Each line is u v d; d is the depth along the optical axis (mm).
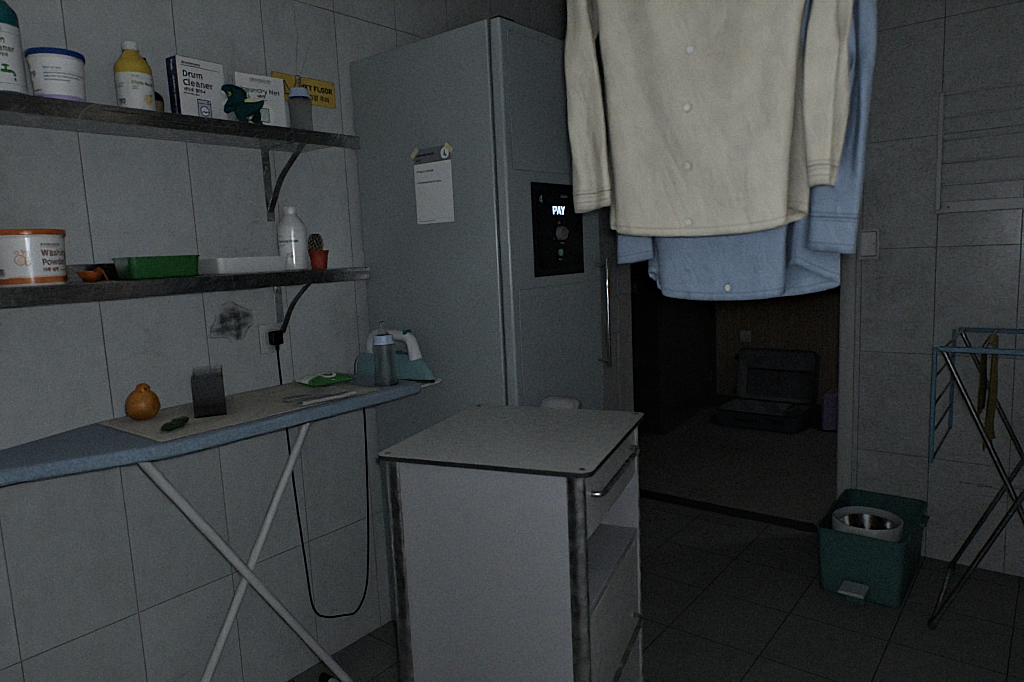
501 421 1550
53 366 1551
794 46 952
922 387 2611
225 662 1914
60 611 1586
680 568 2679
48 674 1573
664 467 3898
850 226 1054
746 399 4959
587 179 1190
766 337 5000
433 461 1280
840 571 2410
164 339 1741
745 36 991
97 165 1602
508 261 1825
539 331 1934
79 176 1574
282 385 1871
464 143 1862
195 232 1789
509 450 1322
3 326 1474
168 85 1618
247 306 1914
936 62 2448
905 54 2503
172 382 1762
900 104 2533
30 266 1339
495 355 1894
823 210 1078
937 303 2544
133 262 1496
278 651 2045
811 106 950
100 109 1356
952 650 2077
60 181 1545
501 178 1802
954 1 2392
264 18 1912
